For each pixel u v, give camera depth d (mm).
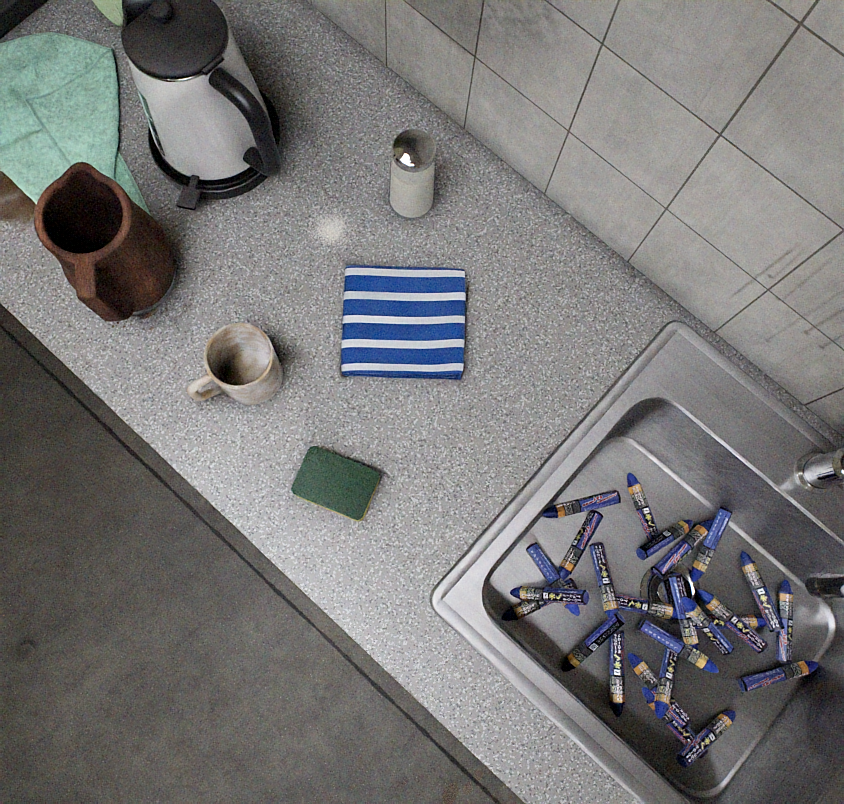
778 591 1099
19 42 1077
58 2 1097
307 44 1094
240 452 957
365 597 921
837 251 746
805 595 1106
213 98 877
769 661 1083
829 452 922
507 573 1100
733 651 1085
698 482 1107
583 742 888
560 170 978
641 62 739
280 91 1075
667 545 1116
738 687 1074
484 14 850
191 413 966
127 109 1061
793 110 657
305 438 963
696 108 734
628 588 1100
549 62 834
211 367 904
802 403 991
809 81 625
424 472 958
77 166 842
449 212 1041
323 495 916
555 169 984
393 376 983
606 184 931
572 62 808
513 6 807
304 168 1049
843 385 901
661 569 1090
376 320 992
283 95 1074
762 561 1115
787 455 976
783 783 954
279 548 931
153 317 993
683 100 738
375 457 960
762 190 754
